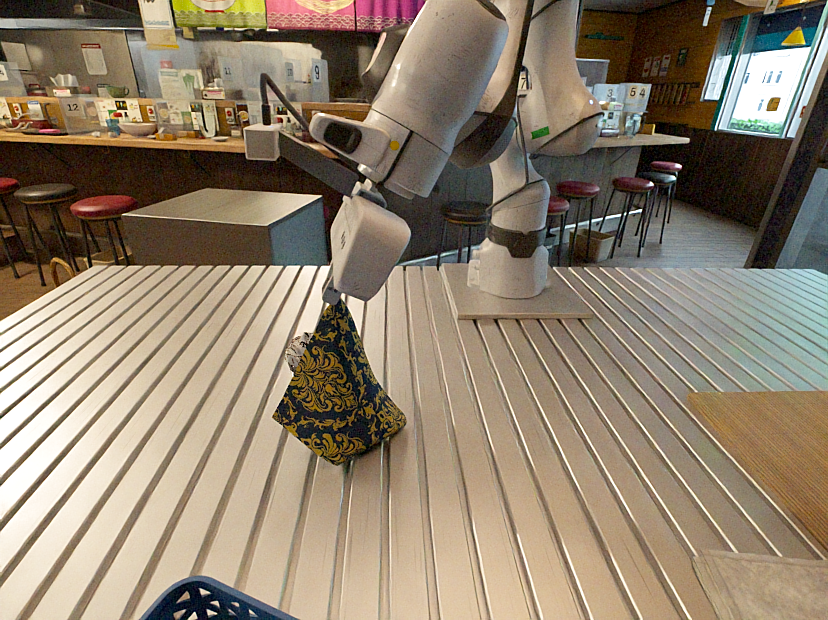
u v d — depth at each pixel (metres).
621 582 0.376
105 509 0.420
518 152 0.795
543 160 3.221
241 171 2.591
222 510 0.439
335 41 6.498
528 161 0.836
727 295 0.955
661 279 1.034
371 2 3.460
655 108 6.251
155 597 0.348
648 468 0.492
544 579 0.373
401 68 0.363
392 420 0.519
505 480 0.471
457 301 0.853
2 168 3.027
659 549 0.401
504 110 0.464
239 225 1.437
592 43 6.741
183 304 0.833
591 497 0.453
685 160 5.627
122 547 0.386
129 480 0.453
